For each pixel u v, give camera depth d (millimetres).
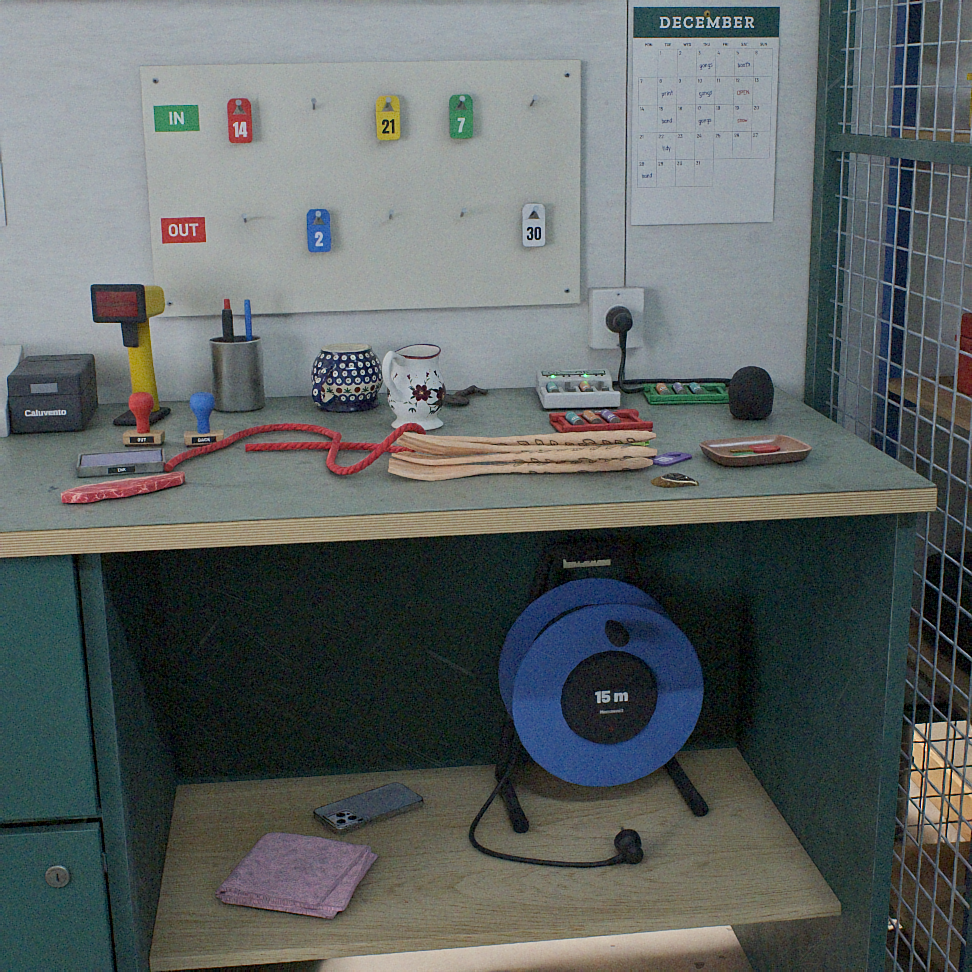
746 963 2271
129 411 1966
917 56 2047
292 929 1810
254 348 1980
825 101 2035
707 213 2102
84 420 1895
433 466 1670
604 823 2063
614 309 2077
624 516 1550
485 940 1798
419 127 2011
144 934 1724
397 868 1951
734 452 1718
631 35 2027
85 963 1620
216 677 2159
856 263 2152
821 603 1879
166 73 1952
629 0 2015
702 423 1890
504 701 2129
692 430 1852
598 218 2088
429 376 1853
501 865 1955
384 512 1517
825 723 1883
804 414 1933
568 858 1970
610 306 2085
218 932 1805
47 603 1509
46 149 1970
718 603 2228
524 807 2112
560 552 2047
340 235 2036
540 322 2116
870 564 1707
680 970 2257
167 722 2107
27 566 1496
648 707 2034
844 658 1805
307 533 1511
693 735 2281
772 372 2179
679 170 2081
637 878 1917
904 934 2340
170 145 1976
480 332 2109
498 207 2053
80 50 1943
